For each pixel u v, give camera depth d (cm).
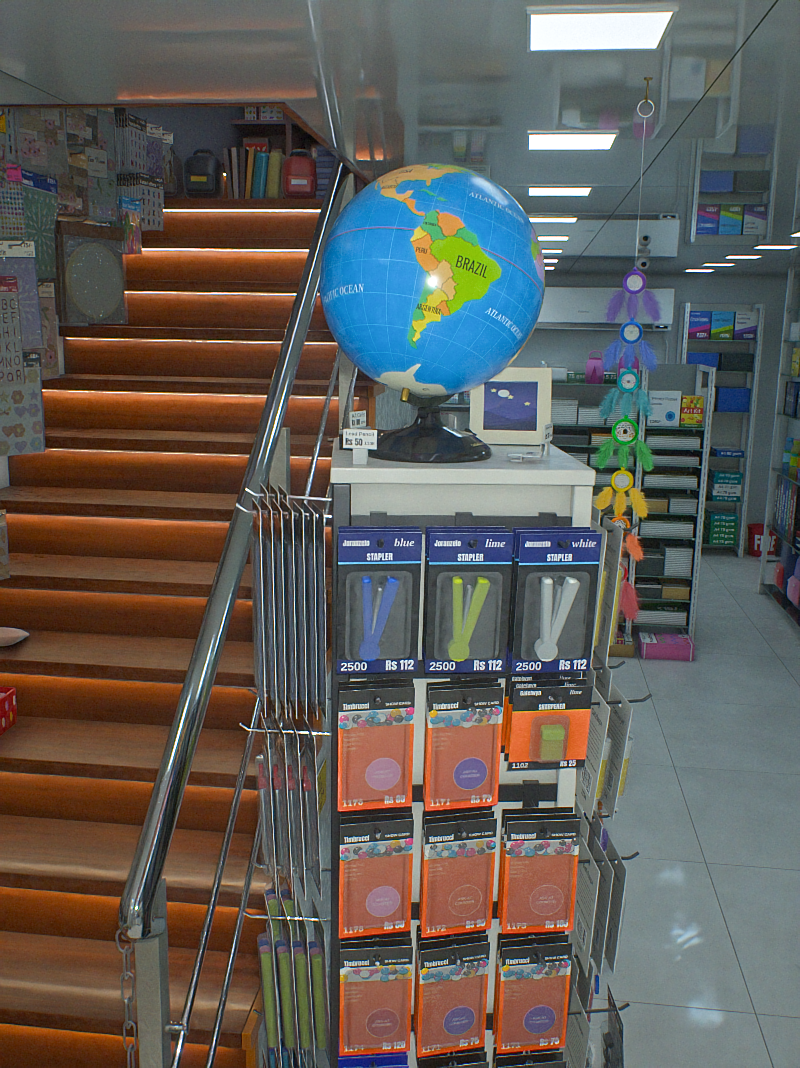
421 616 132.8
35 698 261.7
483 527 126.8
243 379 339.5
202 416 329.3
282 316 362.4
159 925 153.7
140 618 276.7
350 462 130.8
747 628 633.3
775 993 286.4
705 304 819.7
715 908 327.8
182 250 383.5
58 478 317.1
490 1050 147.0
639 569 586.6
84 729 255.4
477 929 131.9
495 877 141.3
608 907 146.5
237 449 304.8
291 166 395.8
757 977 293.3
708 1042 266.3
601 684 158.0
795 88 177.6
